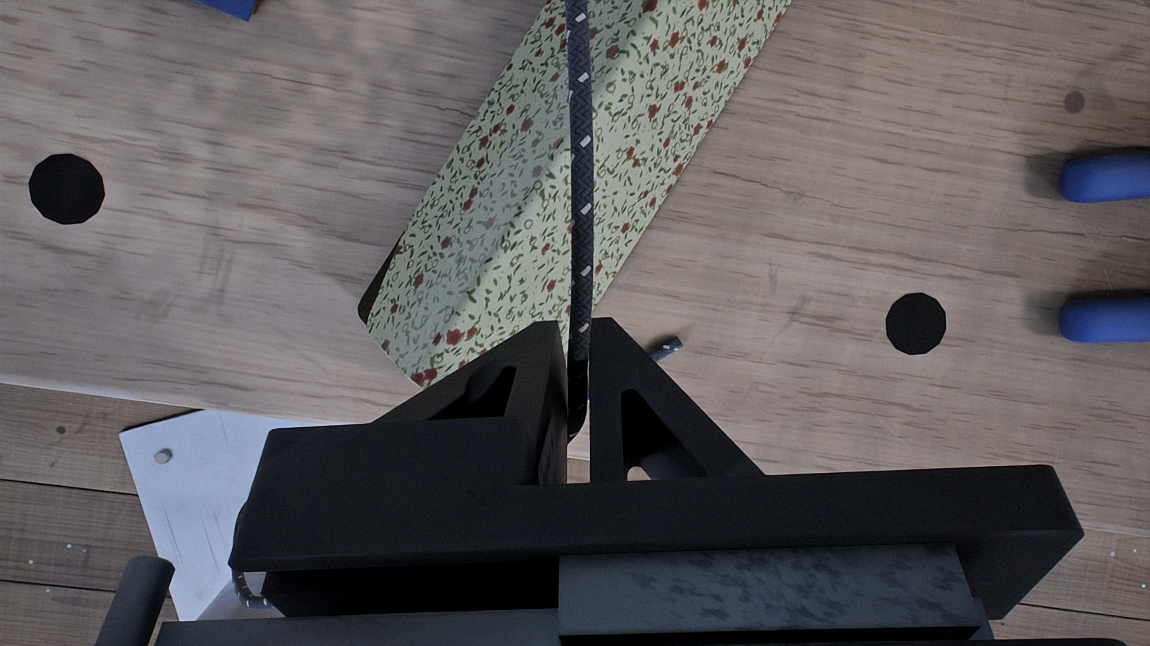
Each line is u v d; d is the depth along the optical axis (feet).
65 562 3.571
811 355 0.730
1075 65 0.729
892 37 0.712
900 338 0.735
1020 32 0.722
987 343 0.744
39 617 3.581
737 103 0.705
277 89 0.669
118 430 3.543
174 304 0.676
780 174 0.713
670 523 0.255
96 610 3.600
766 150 0.710
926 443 0.747
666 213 0.707
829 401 0.735
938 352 0.741
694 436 0.371
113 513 3.571
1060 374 0.753
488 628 0.264
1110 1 0.727
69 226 0.664
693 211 0.709
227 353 0.683
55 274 0.666
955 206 0.730
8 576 3.554
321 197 0.680
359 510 0.270
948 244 0.733
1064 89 0.730
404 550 0.258
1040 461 0.759
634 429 0.426
